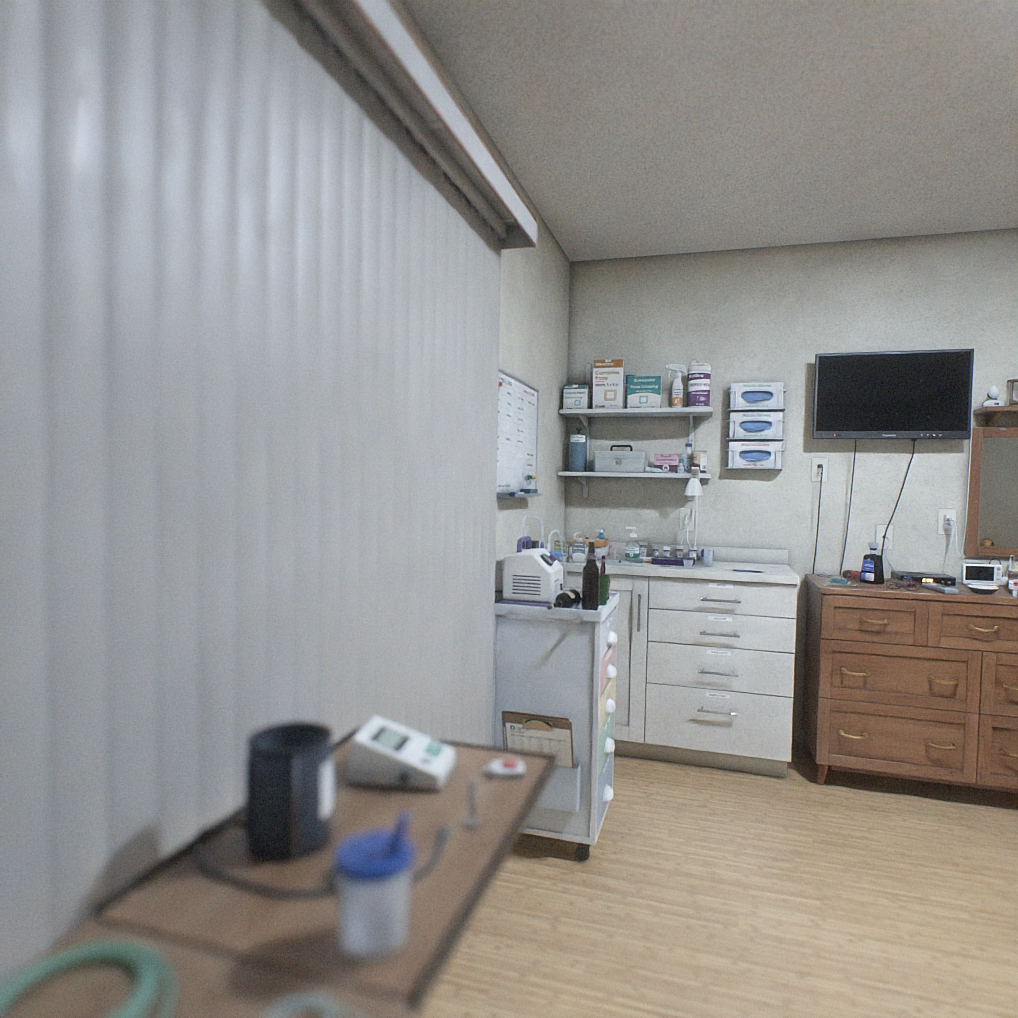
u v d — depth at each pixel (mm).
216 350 974
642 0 1619
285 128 1111
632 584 3045
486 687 2222
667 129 2204
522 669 2284
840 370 3088
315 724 936
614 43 1779
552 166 2478
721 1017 1610
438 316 1747
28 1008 607
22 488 706
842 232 3061
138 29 827
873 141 2255
